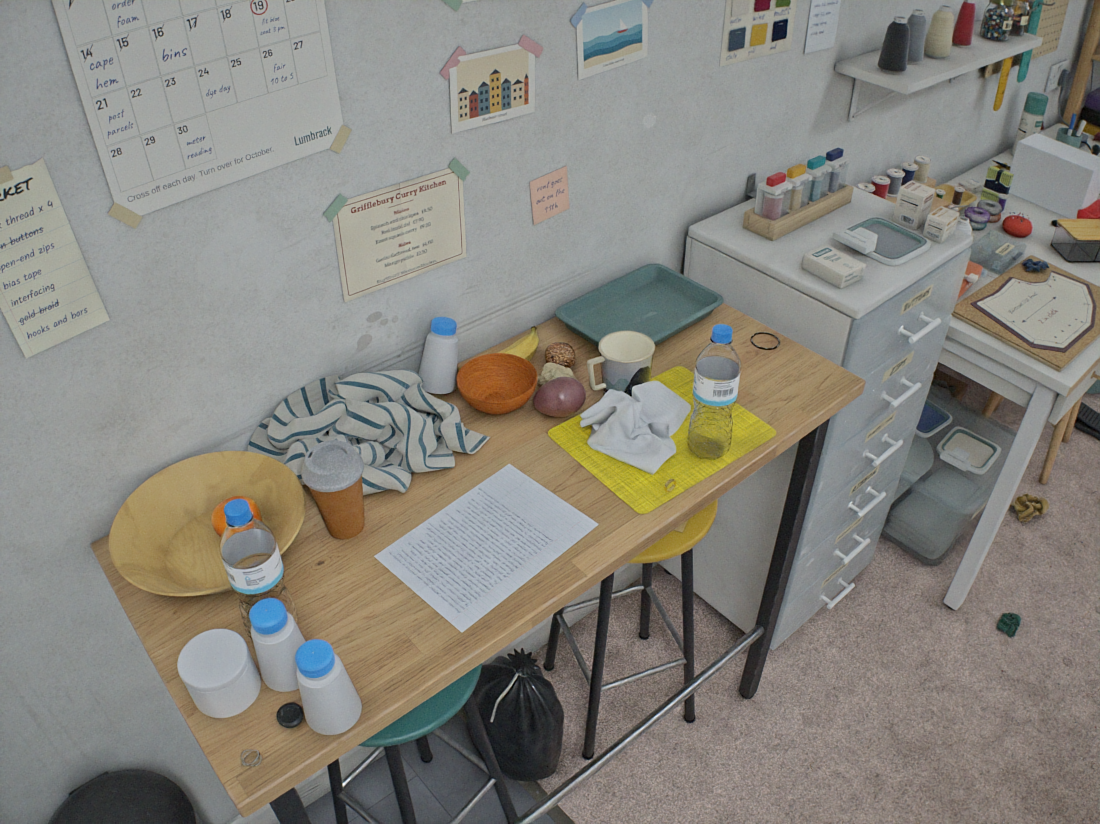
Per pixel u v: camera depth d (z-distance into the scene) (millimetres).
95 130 866
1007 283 1849
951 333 1747
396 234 1201
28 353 930
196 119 936
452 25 1094
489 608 1020
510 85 1203
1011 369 1696
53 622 1122
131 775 1249
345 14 991
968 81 2145
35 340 929
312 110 1025
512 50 1175
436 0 1061
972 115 2256
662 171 1512
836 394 1327
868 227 1597
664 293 1554
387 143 1121
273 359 1168
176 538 1099
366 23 1015
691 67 1429
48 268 903
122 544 1032
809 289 1441
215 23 895
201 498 1136
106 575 1060
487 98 1188
